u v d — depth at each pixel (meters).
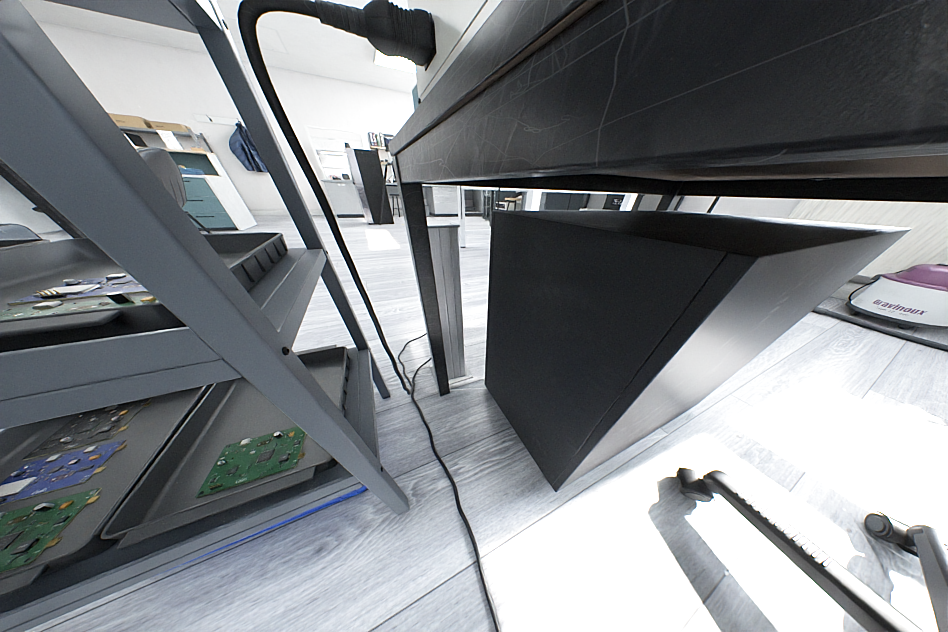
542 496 0.457
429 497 0.450
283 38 2.747
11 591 0.187
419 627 0.316
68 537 0.233
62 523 0.241
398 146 0.255
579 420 0.315
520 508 0.439
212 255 0.113
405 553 0.380
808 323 1.153
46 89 0.066
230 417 0.358
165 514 0.252
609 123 0.055
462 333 0.619
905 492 0.485
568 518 0.428
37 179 0.074
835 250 0.199
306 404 0.175
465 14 0.112
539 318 0.334
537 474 0.493
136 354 0.114
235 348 0.130
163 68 3.054
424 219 0.356
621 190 0.505
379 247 2.314
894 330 1.064
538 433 0.445
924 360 0.906
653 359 0.196
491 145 0.101
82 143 0.073
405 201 0.330
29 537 0.231
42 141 0.070
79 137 0.073
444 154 0.151
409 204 0.335
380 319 1.051
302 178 4.253
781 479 0.500
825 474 0.512
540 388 0.388
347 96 3.884
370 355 0.541
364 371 0.461
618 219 0.301
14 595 0.202
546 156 0.075
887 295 1.125
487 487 0.468
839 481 0.500
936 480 0.508
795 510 0.450
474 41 0.087
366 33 0.141
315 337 0.910
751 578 0.367
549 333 0.322
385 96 4.071
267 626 0.313
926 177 0.322
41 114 0.068
